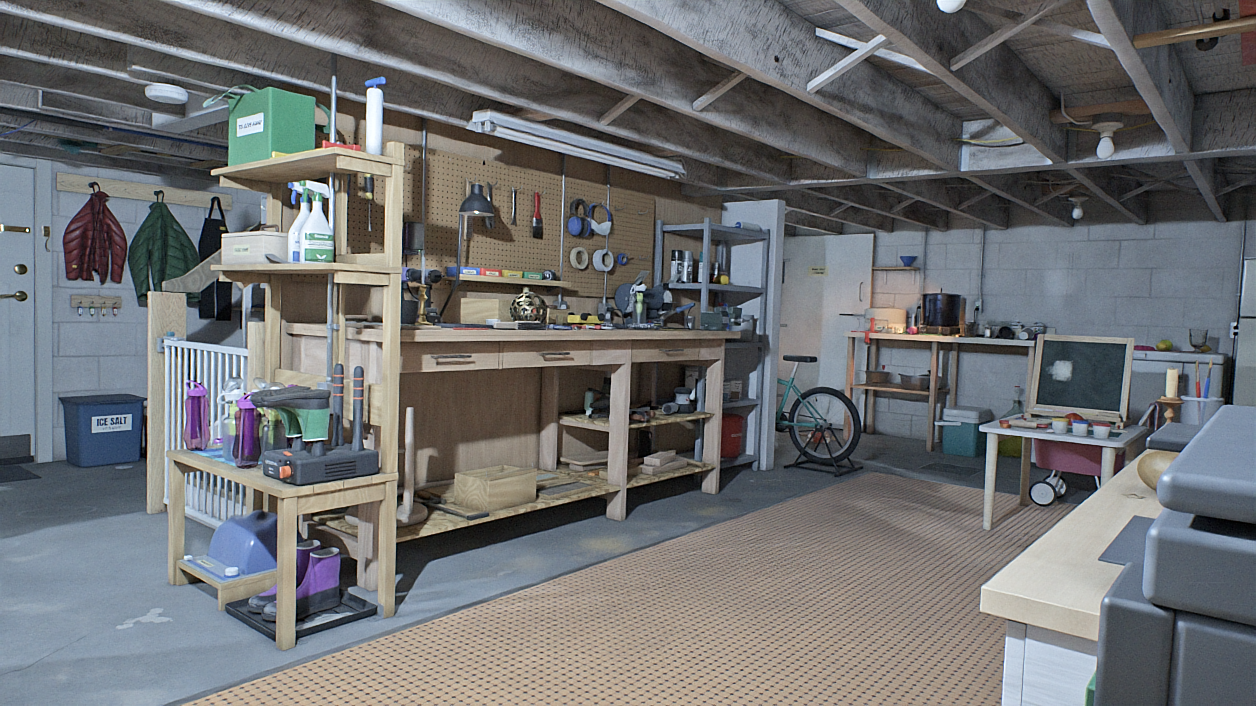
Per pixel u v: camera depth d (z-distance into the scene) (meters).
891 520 3.938
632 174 4.548
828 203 5.815
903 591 2.917
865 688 2.143
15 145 4.326
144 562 2.956
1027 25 2.227
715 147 3.849
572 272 4.180
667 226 4.719
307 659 2.195
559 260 4.100
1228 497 0.304
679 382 5.029
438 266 3.521
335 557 2.564
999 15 2.282
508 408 3.929
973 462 5.677
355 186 3.187
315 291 3.113
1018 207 6.156
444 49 2.611
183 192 5.072
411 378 3.481
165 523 3.465
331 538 2.899
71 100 3.268
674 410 4.235
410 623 2.477
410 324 2.886
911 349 6.703
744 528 3.695
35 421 4.559
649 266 4.678
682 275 4.784
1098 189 4.248
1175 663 0.313
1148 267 5.628
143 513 3.610
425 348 2.851
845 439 6.500
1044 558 0.878
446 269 3.555
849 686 2.151
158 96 2.788
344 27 2.333
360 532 2.776
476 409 3.773
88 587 2.687
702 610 2.661
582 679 2.136
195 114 3.220
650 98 2.754
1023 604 0.754
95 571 2.843
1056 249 5.995
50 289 4.561
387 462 2.483
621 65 2.595
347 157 2.323
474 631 2.424
